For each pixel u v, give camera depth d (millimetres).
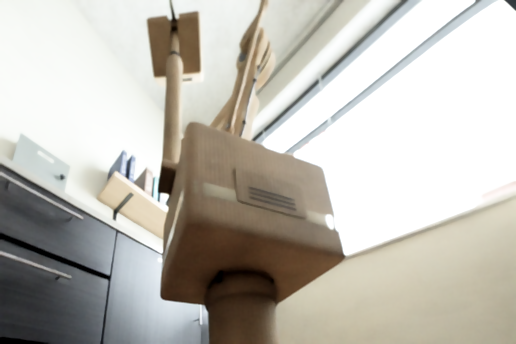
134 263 853
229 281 501
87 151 1362
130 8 1564
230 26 1622
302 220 477
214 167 452
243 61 754
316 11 1583
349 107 1444
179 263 502
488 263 823
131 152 1632
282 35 1662
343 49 1524
